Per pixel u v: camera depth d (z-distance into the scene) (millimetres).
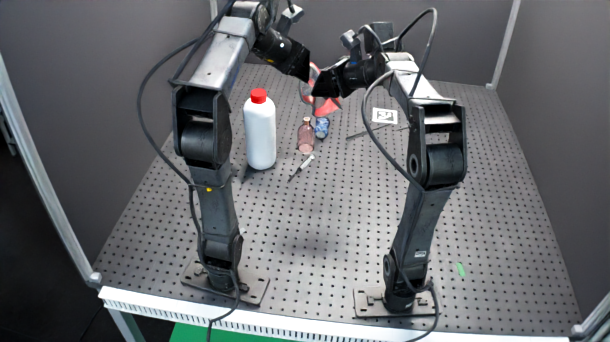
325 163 1266
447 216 1110
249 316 878
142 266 961
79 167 870
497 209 1133
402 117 1469
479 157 1309
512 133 1420
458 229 1075
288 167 1248
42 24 684
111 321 1759
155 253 1000
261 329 881
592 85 923
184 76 1424
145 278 936
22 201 2298
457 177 651
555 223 1064
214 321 844
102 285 916
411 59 794
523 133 1343
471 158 1304
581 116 972
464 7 1478
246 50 730
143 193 1148
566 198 1019
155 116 1234
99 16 867
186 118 690
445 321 871
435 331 855
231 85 692
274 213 1106
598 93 894
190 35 1427
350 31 914
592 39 922
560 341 823
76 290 1867
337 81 933
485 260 997
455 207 1137
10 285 1850
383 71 809
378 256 1014
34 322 1713
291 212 1111
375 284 945
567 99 1051
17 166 2539
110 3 902
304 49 905
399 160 1286
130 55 1035
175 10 1271
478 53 1584
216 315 877
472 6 1470
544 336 833
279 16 1602
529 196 1175
